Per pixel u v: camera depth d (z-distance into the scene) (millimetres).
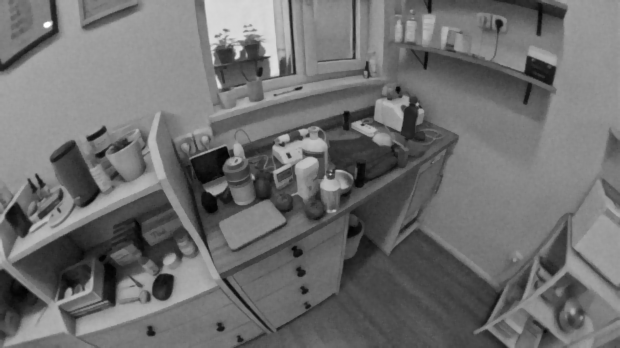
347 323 1020
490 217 974
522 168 736
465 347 746
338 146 886
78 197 307
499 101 748
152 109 596
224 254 512
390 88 1182
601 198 268
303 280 797
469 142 981
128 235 586
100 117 481
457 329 856
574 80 361
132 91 523
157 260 591
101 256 547
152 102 585
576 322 270
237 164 589
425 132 1046
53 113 342
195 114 703
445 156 1115
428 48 783
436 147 914
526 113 640
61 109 362
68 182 280
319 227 606
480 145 926
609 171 283
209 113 734
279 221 588
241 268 500
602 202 255
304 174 573
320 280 894
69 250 461
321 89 938
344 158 835
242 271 555
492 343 697
